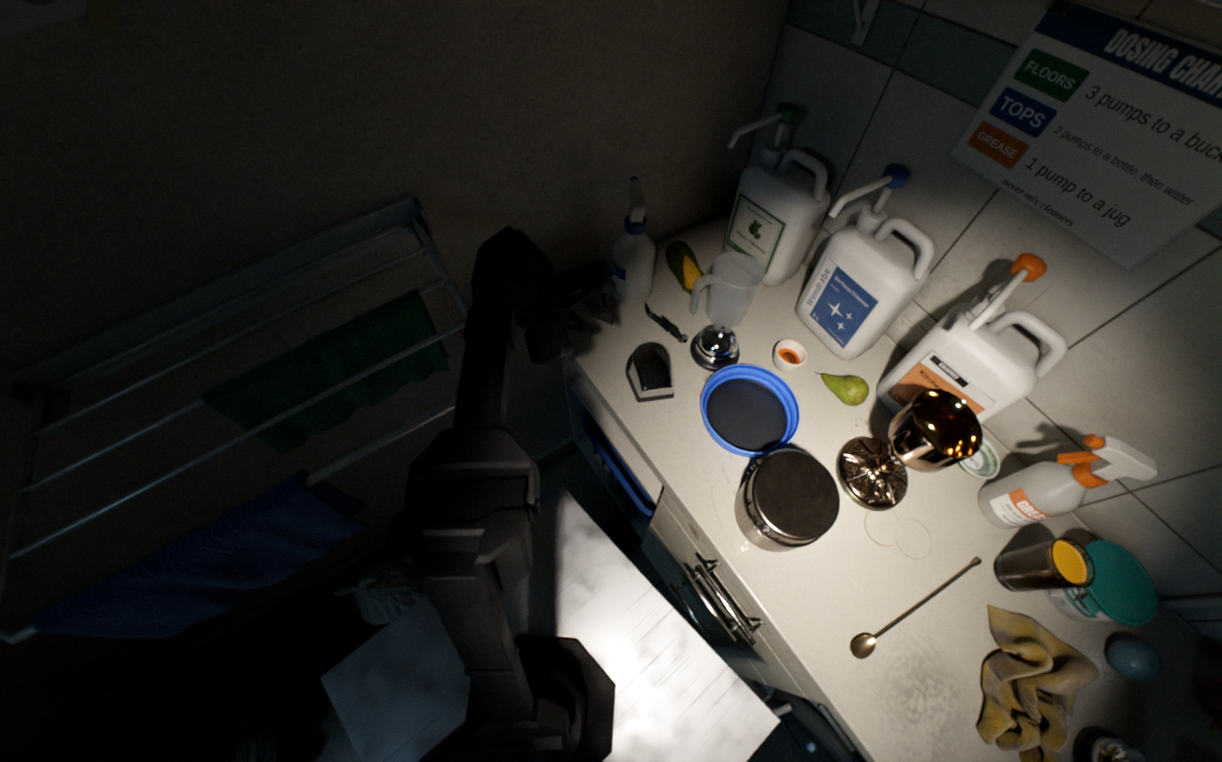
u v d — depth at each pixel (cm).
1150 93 36.2
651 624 57.7
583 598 59.5
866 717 49.6
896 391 70.8
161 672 113.8
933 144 58.3
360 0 37.8
